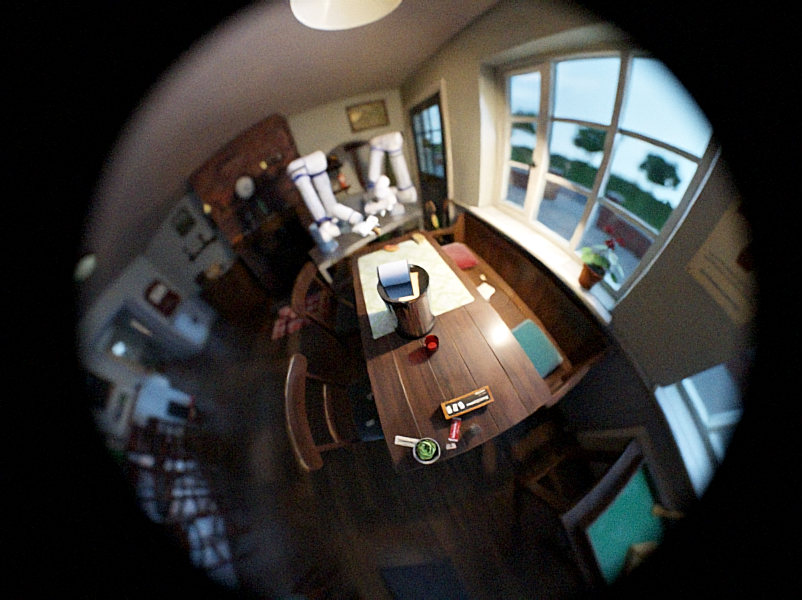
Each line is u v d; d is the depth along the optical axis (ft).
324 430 3.655
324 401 2.325
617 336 1.520
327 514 2.004
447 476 2.709
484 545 1.265
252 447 3.027
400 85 3.517
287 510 1.839
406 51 1.403
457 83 1.944
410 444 1.608
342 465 3.019
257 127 2.470
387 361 2.362
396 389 2.090
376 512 2.169
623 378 1.414
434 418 1.793
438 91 2.578
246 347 5.882
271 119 2.536
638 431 0.819
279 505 1.887
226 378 4.816
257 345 5.875
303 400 1.896
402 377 2.186
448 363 2.221
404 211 5.779
